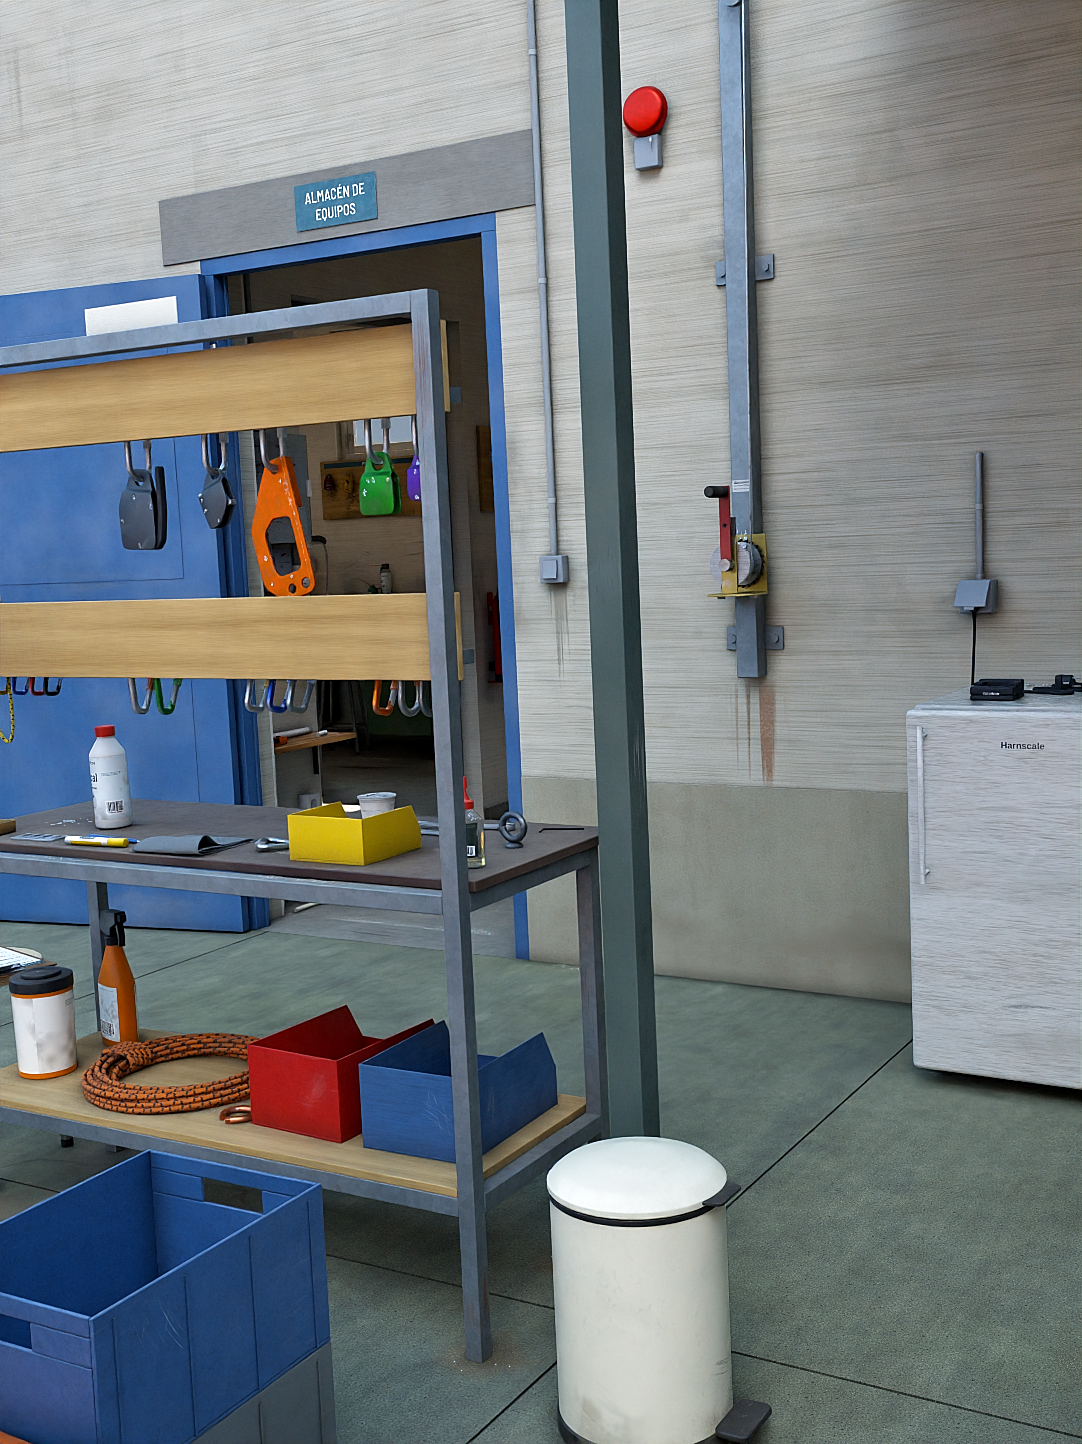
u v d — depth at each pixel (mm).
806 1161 3215
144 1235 2246
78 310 5236
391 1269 2825
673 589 4433
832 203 4079
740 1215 2978
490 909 5502
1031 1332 2514
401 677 2447
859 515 4140
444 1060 2868
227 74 4996
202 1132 2764
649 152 4282
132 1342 1817
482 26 4525
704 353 4303
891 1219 2934
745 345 4176
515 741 4756
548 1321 2612
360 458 10147
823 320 4127
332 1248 2918
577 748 4650
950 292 3957
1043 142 3807
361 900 2501
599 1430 2206
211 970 4875
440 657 2370
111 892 5473
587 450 2487
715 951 4497
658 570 4450
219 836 2875
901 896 4201
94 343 2643
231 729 5241
